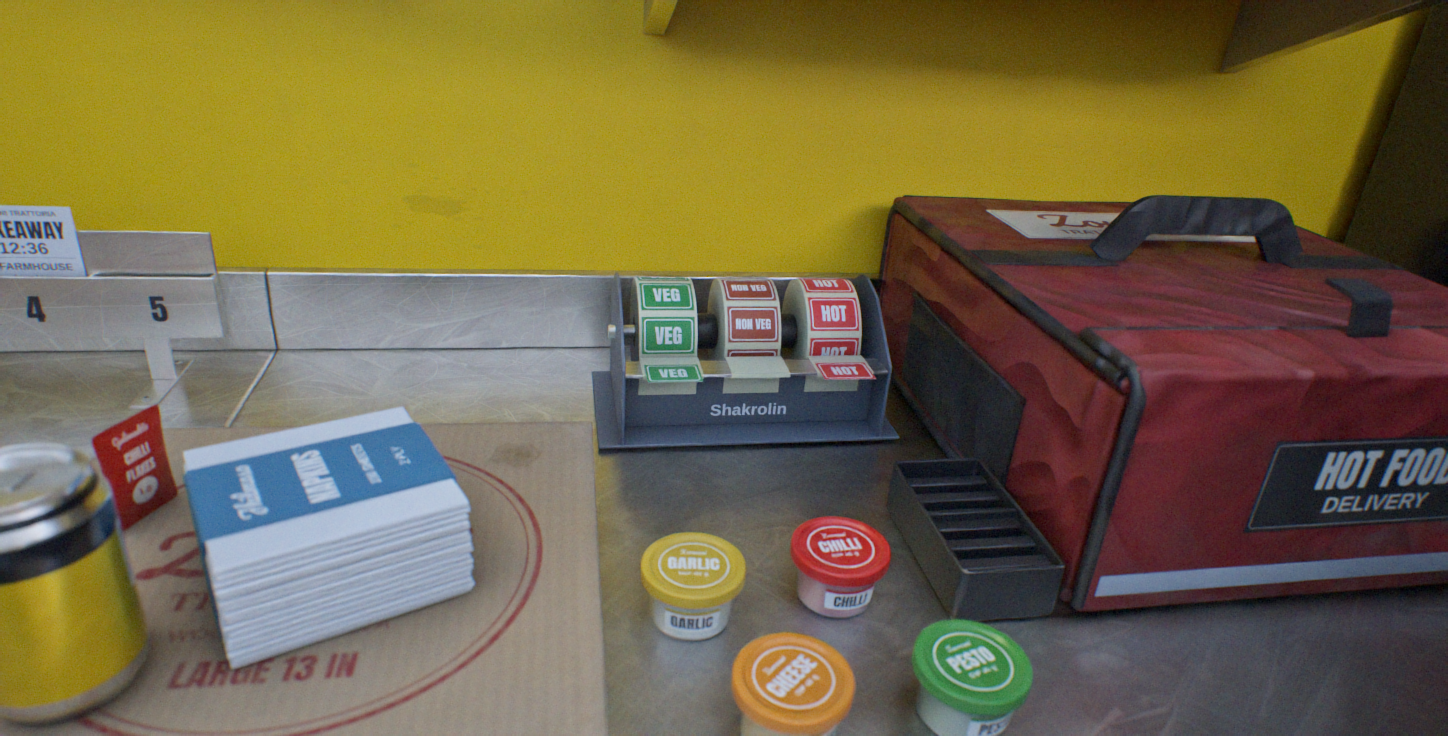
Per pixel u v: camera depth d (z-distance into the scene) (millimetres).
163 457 549
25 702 389
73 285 735
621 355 727
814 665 491
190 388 791
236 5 761
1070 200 997
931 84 909
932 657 504
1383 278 779
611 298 841
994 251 753
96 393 770
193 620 471
